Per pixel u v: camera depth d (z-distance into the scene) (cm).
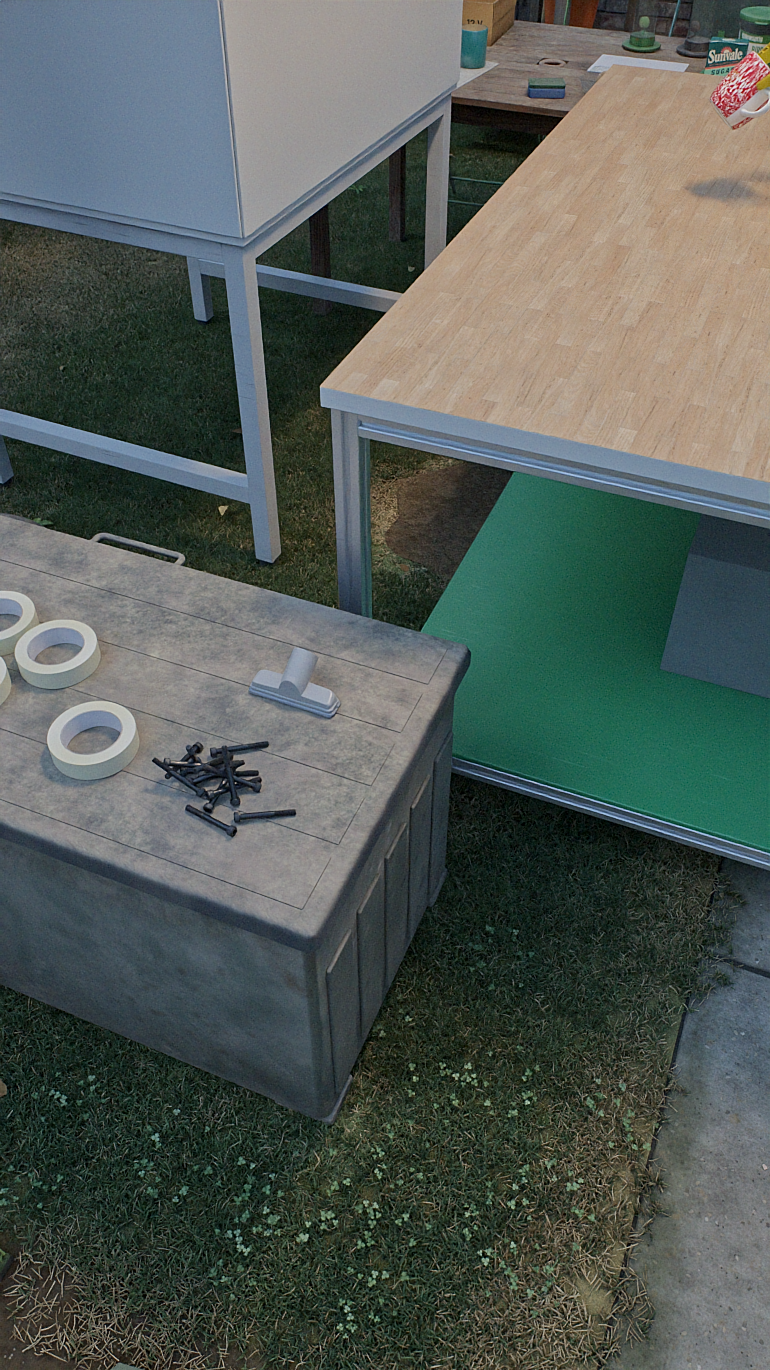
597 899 190.1
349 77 216.5
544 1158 158.0
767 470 128.3
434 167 279.4
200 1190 153.9
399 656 152.8
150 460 249.2
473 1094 163.7
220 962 136.9
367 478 154.6
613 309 158.7
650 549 223.8
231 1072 160.6
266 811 131.5
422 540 264.1
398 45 232.0
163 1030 160.2
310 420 302.2
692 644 191.1
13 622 158.1
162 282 367.5
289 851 128.4
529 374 144.8
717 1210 152.6
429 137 274.8
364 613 170.3
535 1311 142.6
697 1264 147.6
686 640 191.0
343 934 137.3
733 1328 142.0
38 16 186.2
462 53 297.4
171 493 276.9
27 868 141.0
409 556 259.8
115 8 179.4
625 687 194.6
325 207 327.0
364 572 164.8
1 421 261.9
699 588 182.6
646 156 205.0
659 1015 173.4
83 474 282.5
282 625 157.5
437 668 151.3
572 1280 146.4
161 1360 139.5
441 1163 157.4
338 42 208.4
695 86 236.5
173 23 176.8
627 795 176.5
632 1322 142.5
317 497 275.9
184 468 246.8
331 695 144.0
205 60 178.7
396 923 162.5
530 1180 154.3
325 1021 141.0
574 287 164.0
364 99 225.0
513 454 139.9
